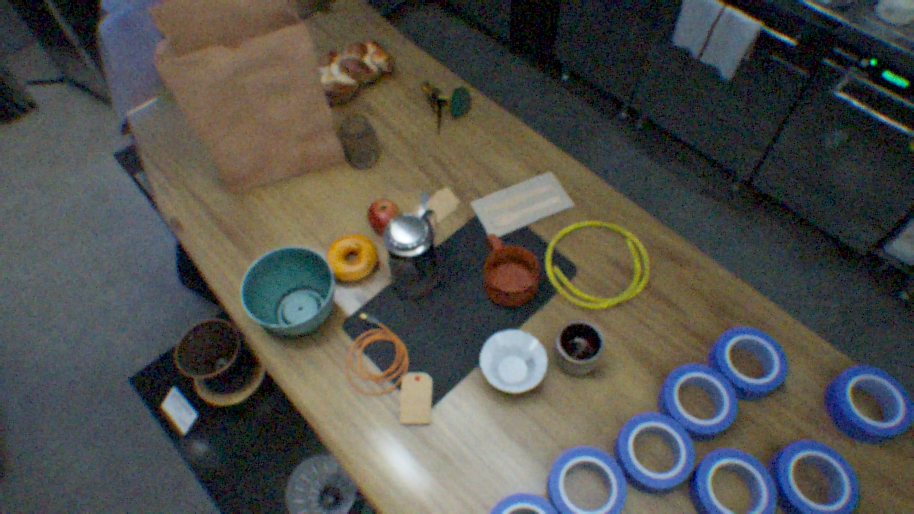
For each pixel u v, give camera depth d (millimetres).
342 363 1086
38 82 2879
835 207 2118
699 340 1096
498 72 2861
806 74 1890
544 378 1064
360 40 1553
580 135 2640
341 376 1073
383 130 1385
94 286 2285
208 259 1209
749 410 1027
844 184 2028
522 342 1063
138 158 1415
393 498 963
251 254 1214
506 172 1313
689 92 2270
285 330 1029
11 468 1934
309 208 1272
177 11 1096
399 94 1446
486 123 1390
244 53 1036
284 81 1111
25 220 2456
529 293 1109
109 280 2298
